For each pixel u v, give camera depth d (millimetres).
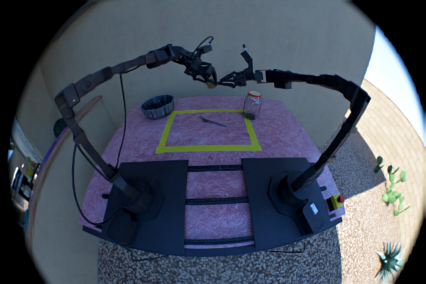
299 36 529
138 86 910
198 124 735
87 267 454
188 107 863
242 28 567
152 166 515
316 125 1370
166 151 602
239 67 869
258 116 818
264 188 471
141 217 373
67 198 508
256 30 570
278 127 756
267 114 845
